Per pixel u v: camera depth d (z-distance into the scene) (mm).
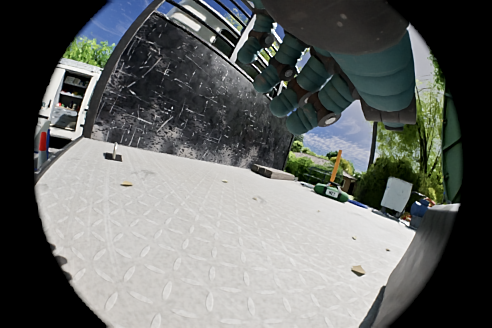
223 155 1248
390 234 449
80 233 79
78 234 75
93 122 426
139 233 155
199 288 114
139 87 581
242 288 133
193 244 189
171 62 661
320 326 75
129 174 325
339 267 202
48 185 72
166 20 486
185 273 128
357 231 439
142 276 93
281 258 216
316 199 956
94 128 445
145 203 237
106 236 110
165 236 178
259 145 1617
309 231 365
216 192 476
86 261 57
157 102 699
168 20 495
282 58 69
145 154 622
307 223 428
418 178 3050
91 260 64
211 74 906
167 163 621
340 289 139
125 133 604
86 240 79
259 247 237
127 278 79
